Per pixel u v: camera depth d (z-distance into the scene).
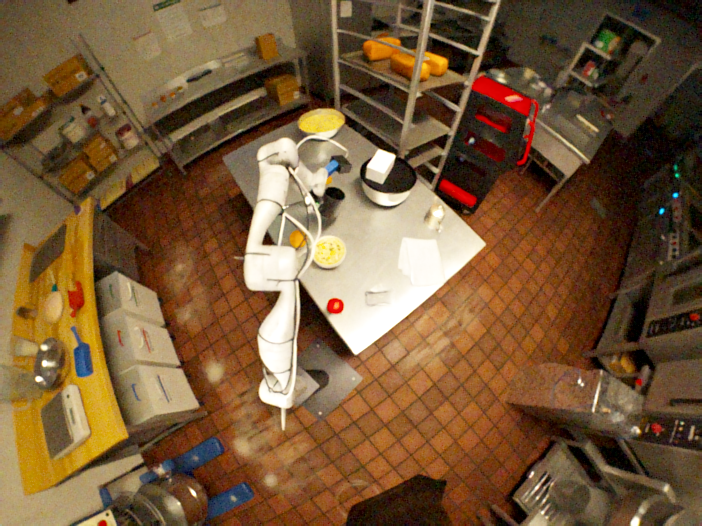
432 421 1.448
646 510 0.411
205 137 2.317
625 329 1.366
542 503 0.979
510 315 1.752
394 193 0.928
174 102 1.711
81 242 1.034
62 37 0.838
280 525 1.109
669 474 0.476
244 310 1.788
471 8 3.025
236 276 1.905
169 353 1.425
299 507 1.181
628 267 1.706
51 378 0.658
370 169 0.927
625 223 2.229
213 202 2.247
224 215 2.170
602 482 0.948
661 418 0.606
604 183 2.557
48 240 1.039
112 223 1.456
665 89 1.980
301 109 2.944
